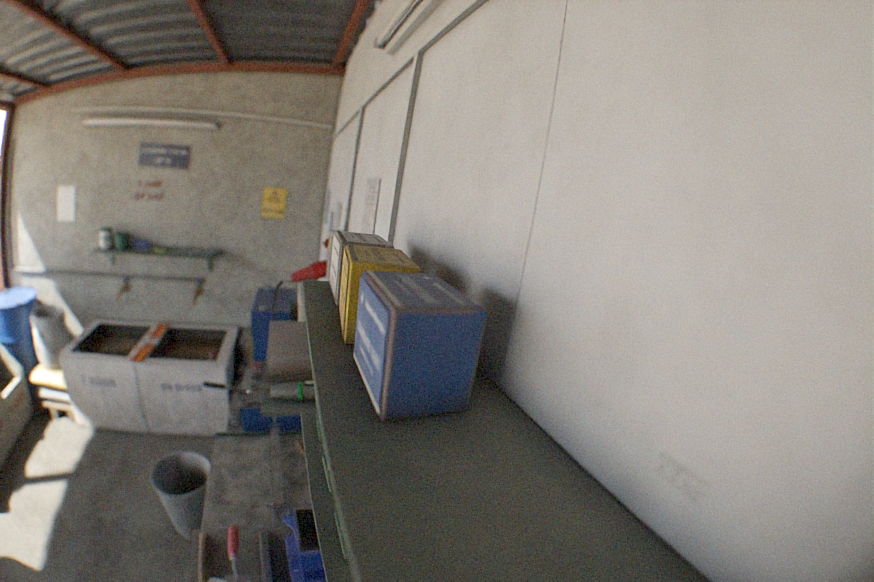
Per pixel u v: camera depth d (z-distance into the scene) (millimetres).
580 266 331
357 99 1743
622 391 276
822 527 108
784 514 137
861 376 114
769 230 175
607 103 299
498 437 336
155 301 2435
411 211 788
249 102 2387
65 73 1454
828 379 133
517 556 200
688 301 228
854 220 123
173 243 2406
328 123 2703
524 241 413
